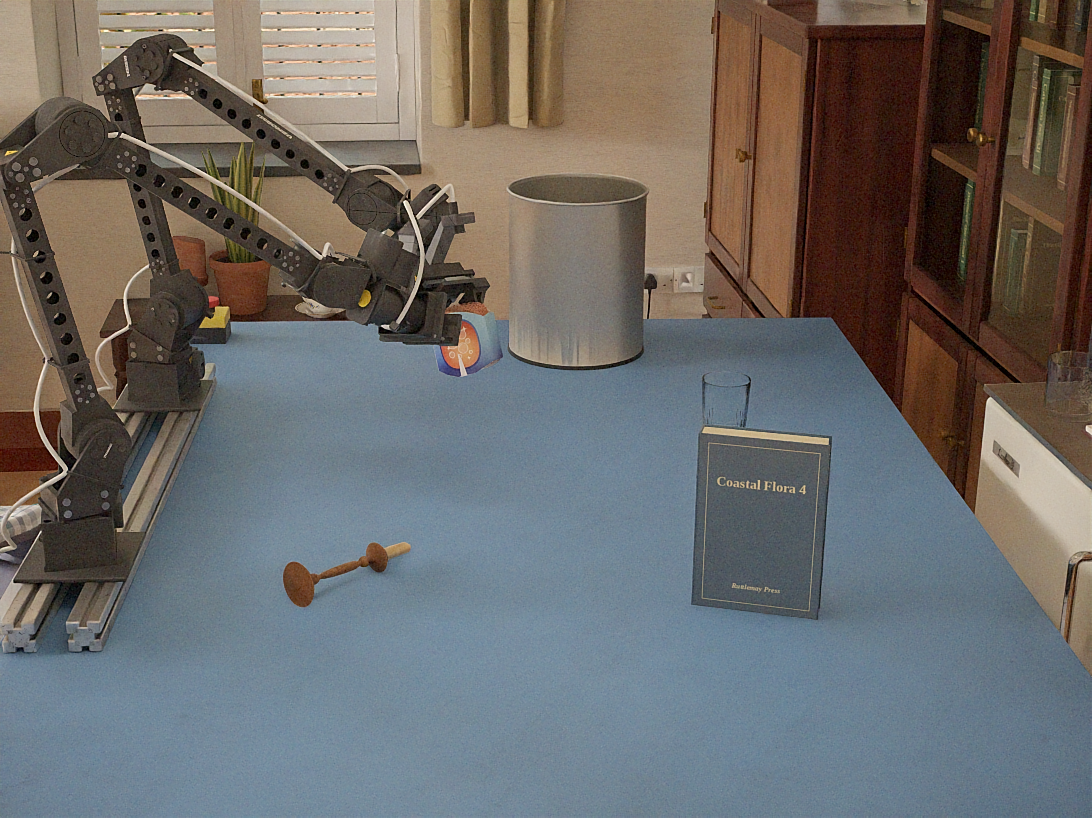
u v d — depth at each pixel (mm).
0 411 4567
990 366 3055
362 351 3019
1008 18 2900
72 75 4595
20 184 1860
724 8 4187
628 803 1650
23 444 4608
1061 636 1992
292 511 2329
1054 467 2324
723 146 4278
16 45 4244
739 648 1957
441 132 4445
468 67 4350
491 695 1849
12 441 4601
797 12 3565
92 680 1874
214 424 2655
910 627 2011
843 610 2053
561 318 2899
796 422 2684
